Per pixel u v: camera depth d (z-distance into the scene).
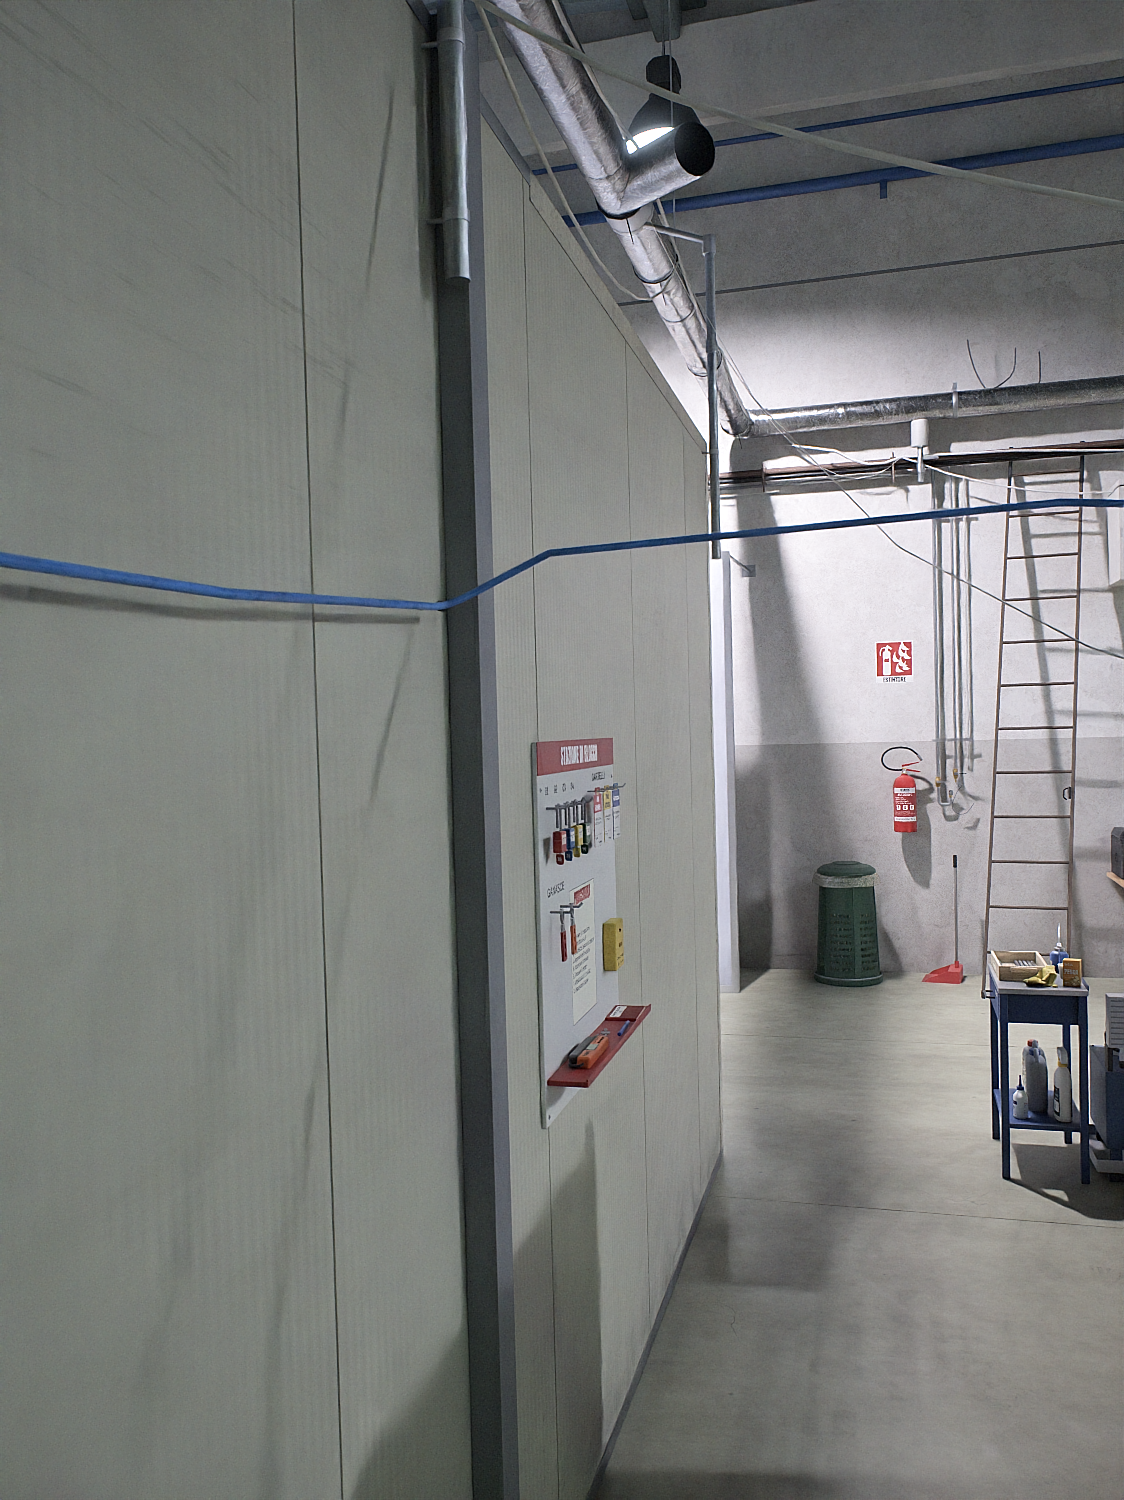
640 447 3.601
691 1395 3.244
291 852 1.450
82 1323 1.063
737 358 8.791
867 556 8.594
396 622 1.775
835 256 8.580
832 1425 3.087
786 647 8.770
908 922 8.608
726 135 8.755
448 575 1.972
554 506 2.643
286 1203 1.423
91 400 1.098
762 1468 2.917
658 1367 3.390
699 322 6.294
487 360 2.210
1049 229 8.195
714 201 8.661
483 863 1.972
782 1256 4.076
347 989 1.593
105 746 1.109
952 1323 3.592
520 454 2.401
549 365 2.625
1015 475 8.240
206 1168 1.259
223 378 1.320
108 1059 1.105
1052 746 8.307
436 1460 1.868
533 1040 2.414
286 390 1.459
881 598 8.578
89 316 1.098
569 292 2.806
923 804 8.551
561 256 2.741
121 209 1.147
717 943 4.988
